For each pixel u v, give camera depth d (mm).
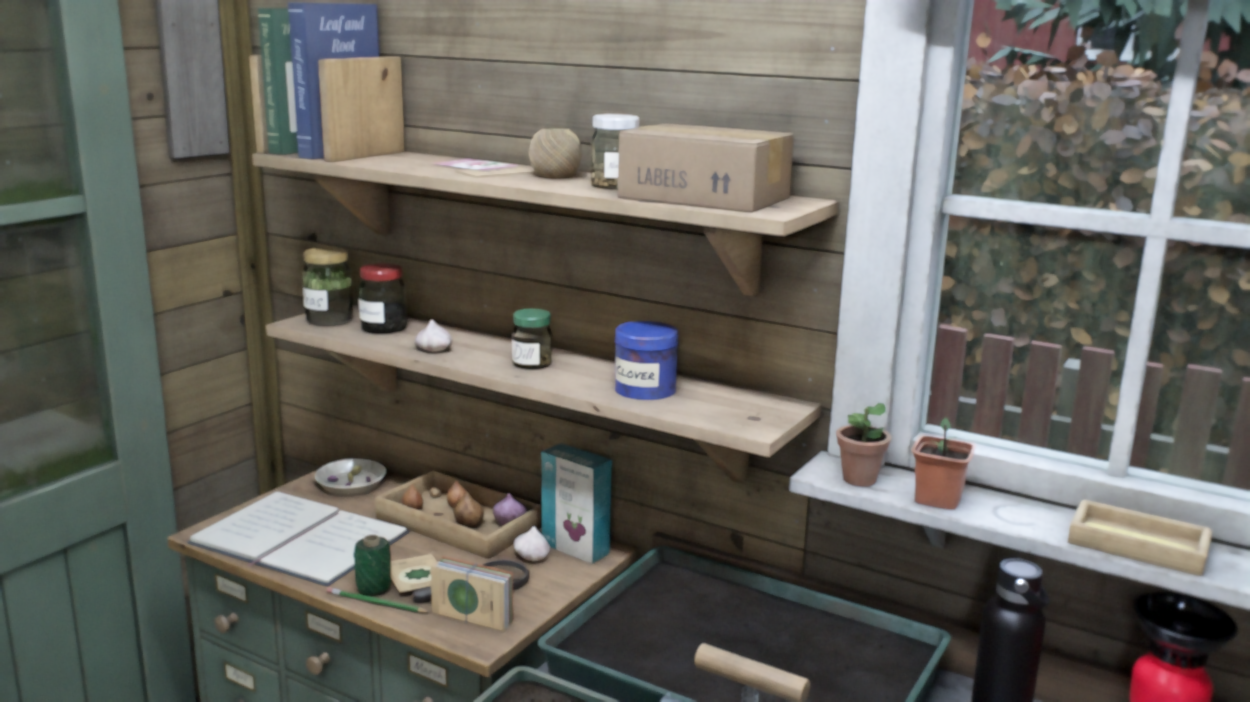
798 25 1486
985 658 1359
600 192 1538
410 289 1986
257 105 1816
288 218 2107
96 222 1818
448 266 1925
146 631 2050
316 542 1815
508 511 1856
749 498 1714
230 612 1833
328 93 1731
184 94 1964
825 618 1615
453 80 1817
